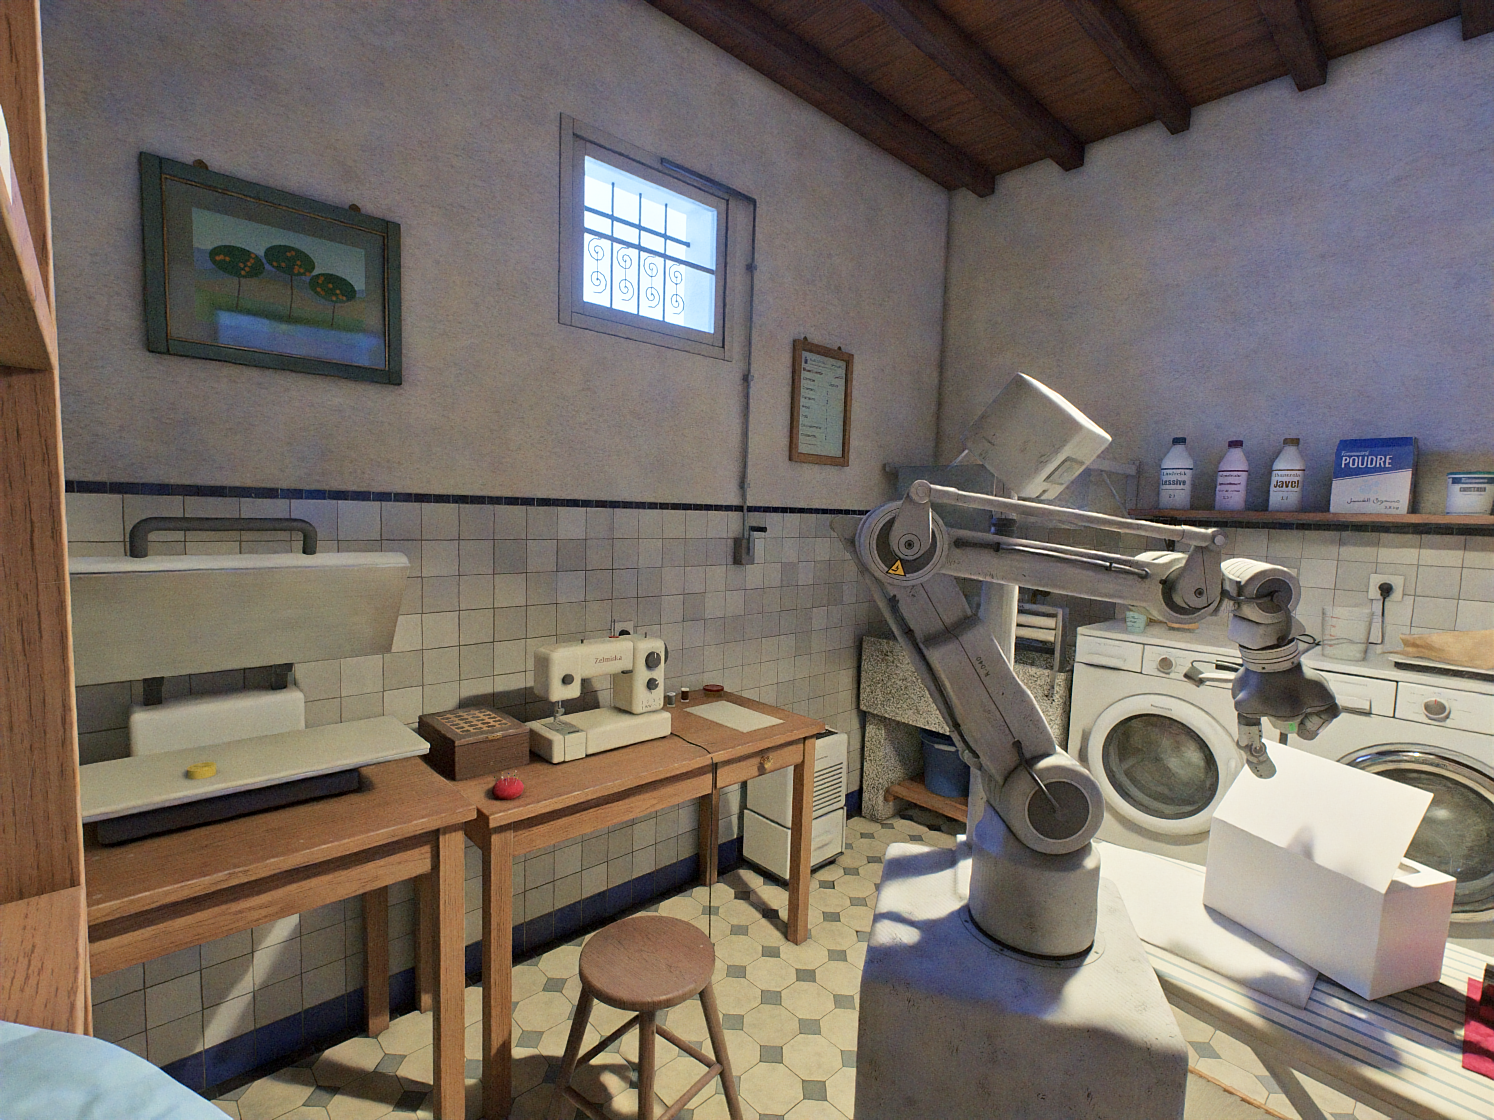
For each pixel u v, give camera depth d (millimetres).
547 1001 1985
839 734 2756
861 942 2305
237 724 1491
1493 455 2134
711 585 2595
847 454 3031
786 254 2715
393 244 1756
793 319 2771
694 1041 1854
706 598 2584
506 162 1953
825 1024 1931
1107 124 2807
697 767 1879
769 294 2672
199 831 1260
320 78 1643
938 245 3401
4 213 178
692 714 2274
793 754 2189
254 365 1588
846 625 3162
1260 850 901
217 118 1522
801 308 2796
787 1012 1972
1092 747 2413
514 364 2018
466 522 1961
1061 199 3045
